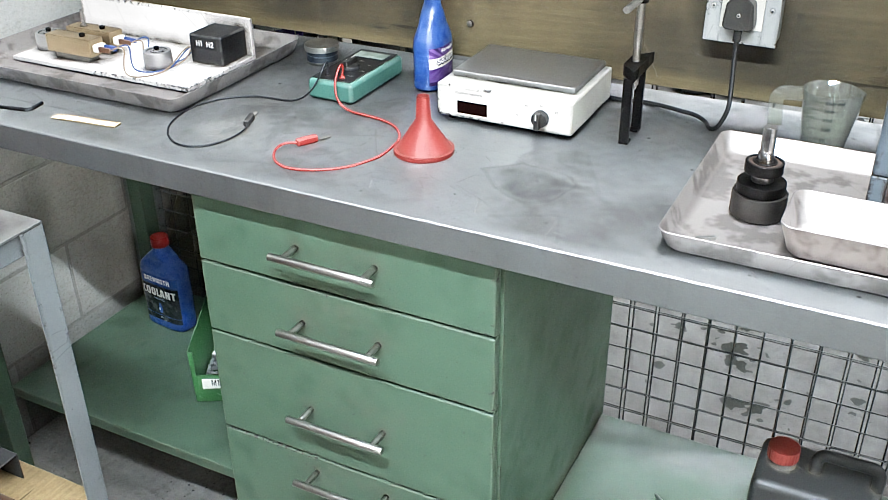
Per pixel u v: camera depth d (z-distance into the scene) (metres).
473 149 1.428
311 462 1.611
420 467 1.496
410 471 1.511
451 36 1.635
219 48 1.701
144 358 2.151
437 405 1.419
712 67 1.508
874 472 1.424
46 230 2.173
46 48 1.801
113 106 1.593
